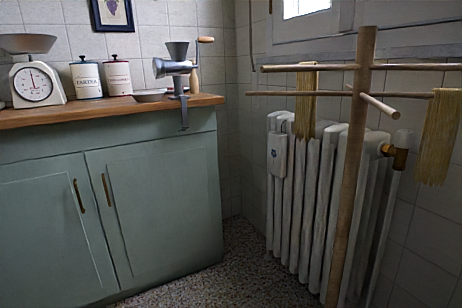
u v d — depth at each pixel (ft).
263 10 3.695
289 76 3.485
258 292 3.723
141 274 3.527
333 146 2.441
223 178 5.311
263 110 4.219
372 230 2.535
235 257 4.460
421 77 2.024
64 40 3.357
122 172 2.992
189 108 3.186
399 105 2.234
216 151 3.553
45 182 2.617
